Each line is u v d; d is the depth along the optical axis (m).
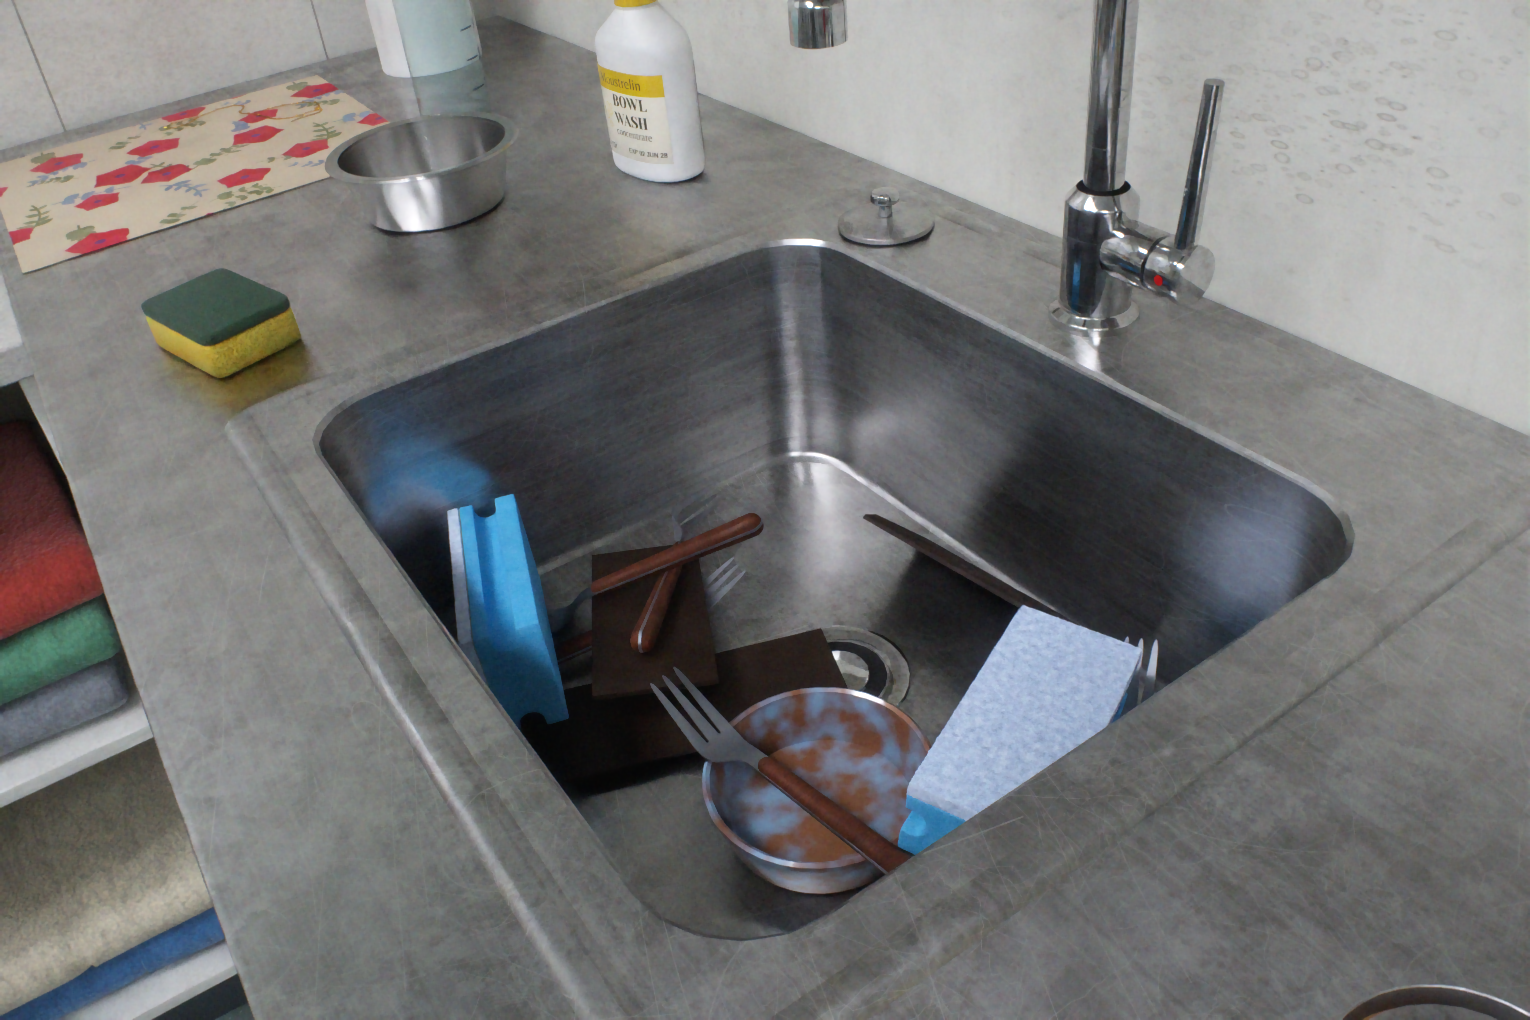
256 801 0.467
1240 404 0.626
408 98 1.213
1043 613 0.666
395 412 0.736
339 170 0.903
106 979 1.271
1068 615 0.752
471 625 0.662
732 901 0.610
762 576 0.817
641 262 0.828
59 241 0.982
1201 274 0.638
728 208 0.901
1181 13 0.659
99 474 0.676
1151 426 0.640
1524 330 0.568
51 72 1.227
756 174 0.952
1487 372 0.593
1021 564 0.776
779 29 0.988
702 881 0.622
